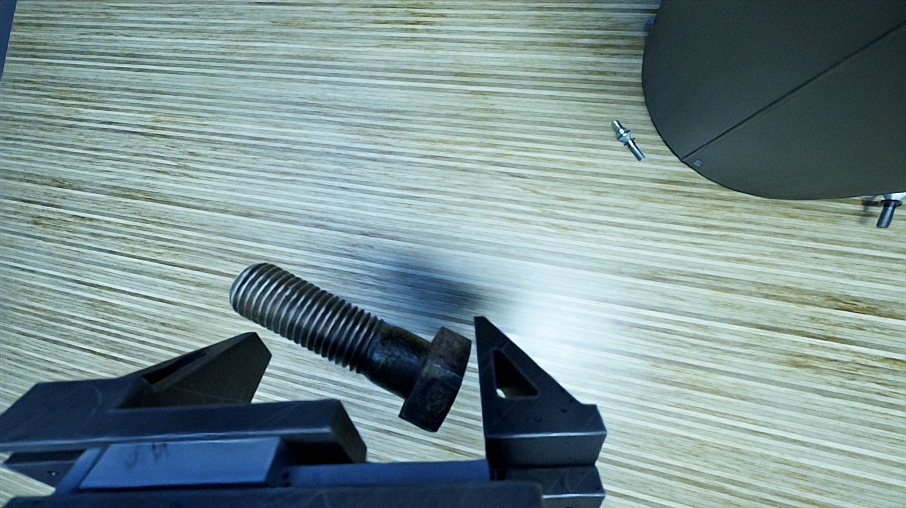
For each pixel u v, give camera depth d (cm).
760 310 25.1
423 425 11.1
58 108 38.8
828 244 24.5
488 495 5.5
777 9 13.3
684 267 26.2
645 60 26.1
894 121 12.8
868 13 10.8
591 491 9.0
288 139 33.1
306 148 32.7
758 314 25.1
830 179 18.4
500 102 29.5
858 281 24.1
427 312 29.7
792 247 24.9
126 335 35.3
